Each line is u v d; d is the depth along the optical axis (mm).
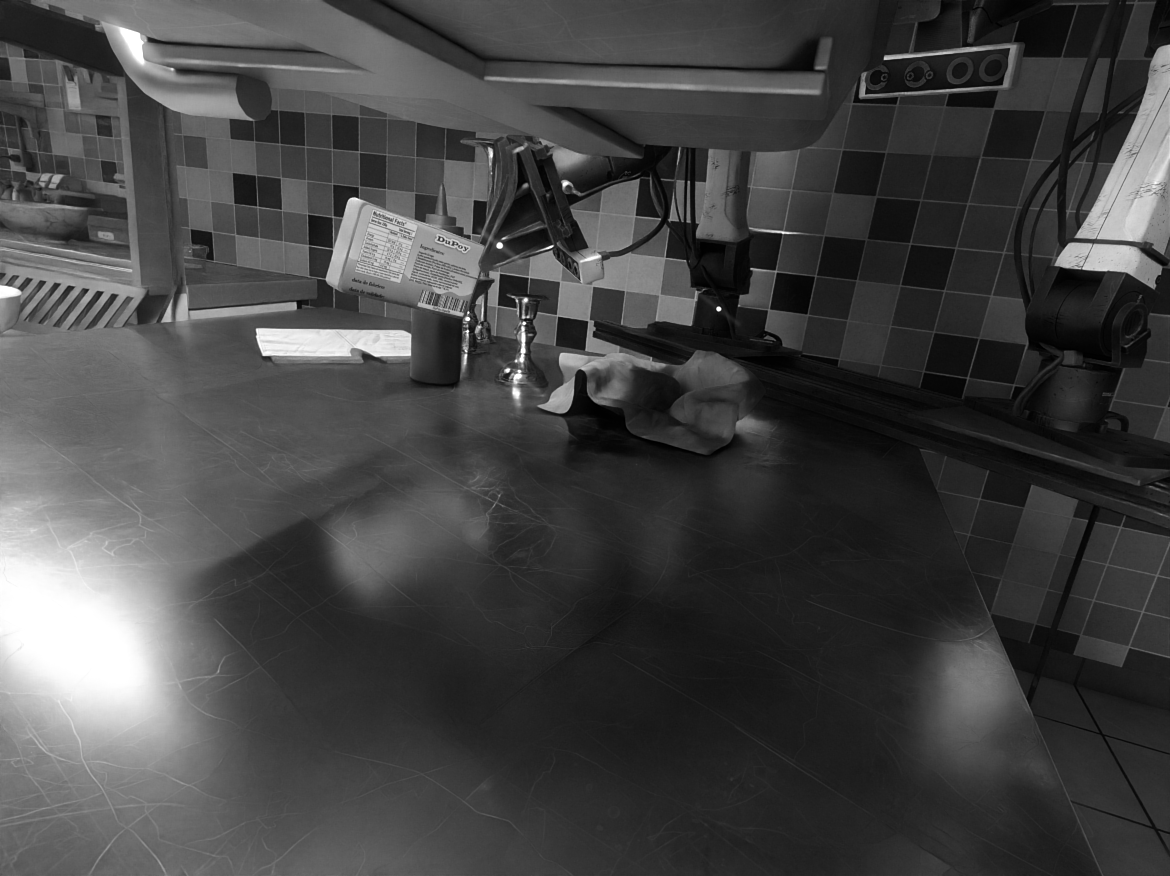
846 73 276
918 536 478
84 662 269
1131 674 1859
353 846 204
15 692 250
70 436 490
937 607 383
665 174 1943
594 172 654
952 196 1724
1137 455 578
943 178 1721
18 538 351
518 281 2176
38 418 518
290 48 231
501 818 219
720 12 144
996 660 338
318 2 149
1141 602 1808
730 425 658
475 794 226
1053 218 1667
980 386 1807
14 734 232
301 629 302
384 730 249
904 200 1761
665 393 717
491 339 1020
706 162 1898
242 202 2461
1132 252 587
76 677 260
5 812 205
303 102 2278
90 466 444
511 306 2206
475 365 861
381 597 332
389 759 237
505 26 173
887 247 1800
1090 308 600
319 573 347
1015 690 316
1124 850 1385
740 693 291
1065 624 1882
